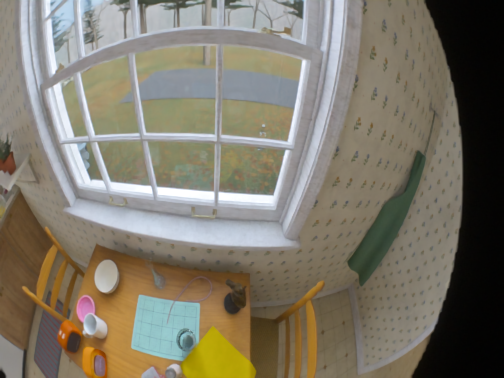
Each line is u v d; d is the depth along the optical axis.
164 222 0.692
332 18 0.247
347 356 0.681
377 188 0.446
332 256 0.742
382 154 0.362
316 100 0.386
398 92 0.225
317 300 1.161
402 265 0.466
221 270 0.848
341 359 0.692
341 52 0.252
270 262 0.769
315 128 0.417
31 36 0.252
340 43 0.244
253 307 1.225
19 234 0.782
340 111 0.323
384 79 0.234
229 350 0.506
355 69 0.250
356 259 0.699
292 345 0.949
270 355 0.652
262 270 0.824
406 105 0.226
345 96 0.297
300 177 0.521
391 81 0.223
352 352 0.679
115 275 0.683
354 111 0.322
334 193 0.488
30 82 0.337
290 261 0.761
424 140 0.228
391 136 0.314
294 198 0.563
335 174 0.445
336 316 0.997
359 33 0.197
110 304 0.592
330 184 0.469
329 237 0.636
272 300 1.153
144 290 0.664
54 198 0.726
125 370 0.408
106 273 0.681
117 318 0.556
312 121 0.419
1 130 0.451
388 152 0.349
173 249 0.770
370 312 0.701
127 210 0.727
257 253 0.724
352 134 0.359
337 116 0.333
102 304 0.582
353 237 0.639
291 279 0.900
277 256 0.734
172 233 0.659
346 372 0.572
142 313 0.591
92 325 0.481
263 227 0.672
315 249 0.695
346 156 0.402
